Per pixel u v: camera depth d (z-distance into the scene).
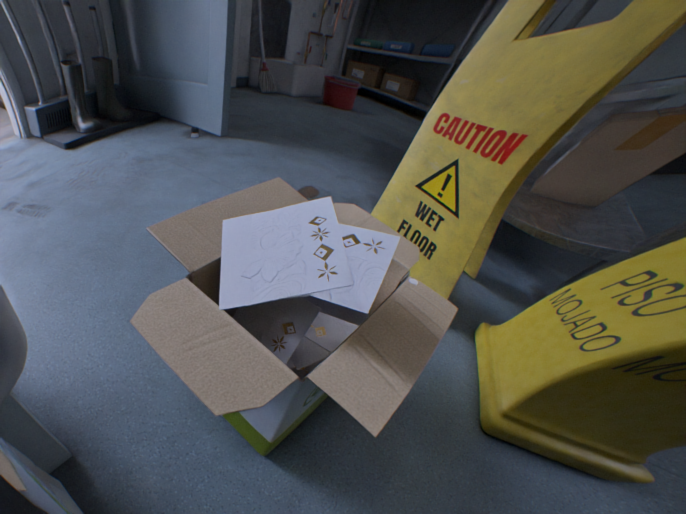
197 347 0.321
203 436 0.518
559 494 0.450
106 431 0.511
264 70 1.998
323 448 0.514
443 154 0.544
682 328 0.329
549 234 0.738
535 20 0.432
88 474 0.464
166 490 0.462
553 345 0.433
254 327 0.454
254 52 2.086
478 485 0.460
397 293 0.391
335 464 0.498
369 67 2.685
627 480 0.451
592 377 0.386
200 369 0.305
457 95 0.480
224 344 0.325
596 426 0.434
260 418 0.427
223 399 0.288
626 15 0.371
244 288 0.361
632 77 1.752
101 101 1.357
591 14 1.740
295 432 0.530
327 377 0.310
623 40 0.373
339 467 0.494
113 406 0.538
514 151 0.441
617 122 0.813
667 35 0.386
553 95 0.405
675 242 0.369
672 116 0.778
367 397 0.292
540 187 0.946
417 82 2.557
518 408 0.474
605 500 0.452
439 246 0.637
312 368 0.592
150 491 0.459
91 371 0.576
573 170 0.883
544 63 0.407
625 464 0.452
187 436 0.517
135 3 1.135
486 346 0.615
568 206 0.897
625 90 1.142
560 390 0.419
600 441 0.445
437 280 0.665
